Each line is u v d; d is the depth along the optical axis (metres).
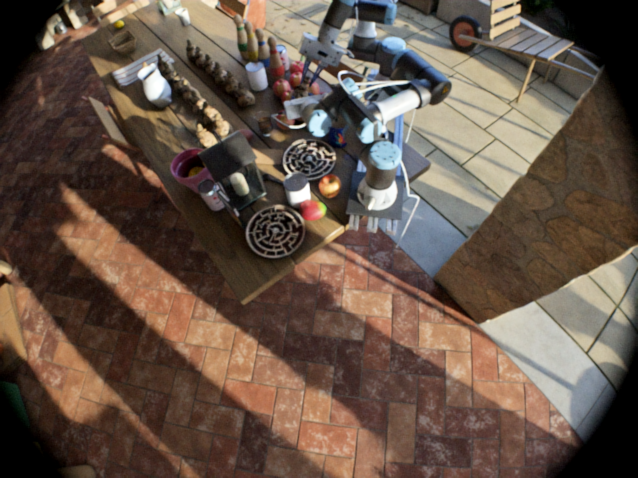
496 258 1.148
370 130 0.692
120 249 1.915
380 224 1.856
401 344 1.537
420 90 0.695
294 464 1.327
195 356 1.584
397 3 3.076
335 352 1.546
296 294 1.697
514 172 1.961
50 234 2.020
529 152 2.030
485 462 1.257
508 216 0.966
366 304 1.644
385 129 0.879
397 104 0.703
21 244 2.005
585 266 0.812
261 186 1.043
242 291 0.934
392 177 0.876
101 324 1.695
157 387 1.521
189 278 1.788
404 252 1.765
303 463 1.327
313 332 1.598
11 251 1.986
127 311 1.722
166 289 1.767
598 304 1.525
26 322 1.727
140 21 1.862
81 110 2.649
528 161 1.997
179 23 1.744
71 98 2.770
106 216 2.045
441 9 2.787
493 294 1.292
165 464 1.349
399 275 1.703
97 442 1.401
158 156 1.220
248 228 1.009
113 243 1.940
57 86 2.927
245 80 1.400
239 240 1.015
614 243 0.687
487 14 2.447
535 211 0.869
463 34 2.443
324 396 1.456
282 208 1.041
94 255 1.912
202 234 1.036
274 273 0.953
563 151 0.687
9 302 1.746
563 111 2.203
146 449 1.384
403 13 2.964
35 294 1.813
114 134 1.234
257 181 1.069
